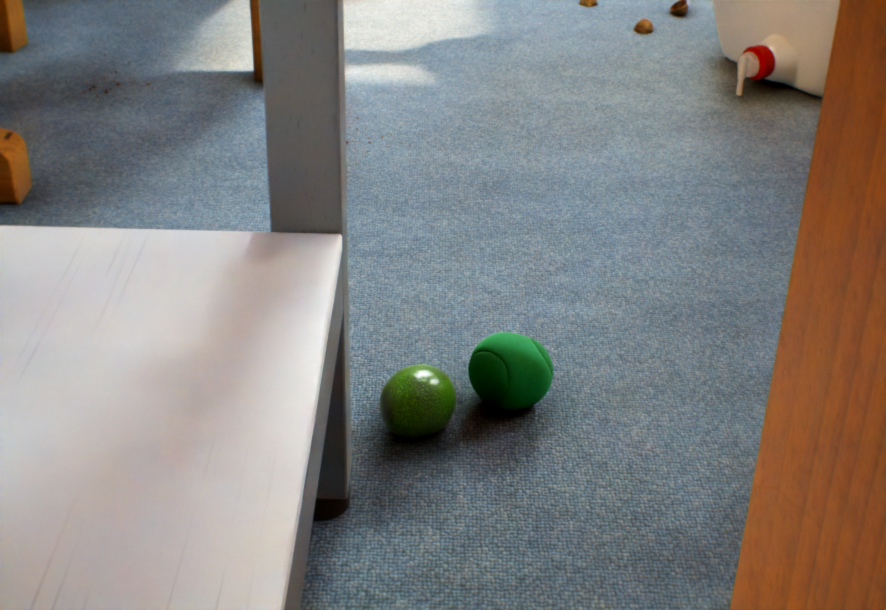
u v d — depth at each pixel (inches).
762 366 44.41
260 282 29.88
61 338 27.60
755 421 41.61
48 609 20.70
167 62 68.04
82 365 26.73
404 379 39.05
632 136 61.27
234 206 53.79
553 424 41.16
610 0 79.32
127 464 23.95
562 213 54.07
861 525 6.40
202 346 27.48
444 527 36.74
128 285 29.60
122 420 25.13
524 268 49.91
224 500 23.14
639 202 55.17
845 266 6.73
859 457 6.45
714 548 36.29
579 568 35.43
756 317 47.22
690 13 77.56
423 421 38.81
